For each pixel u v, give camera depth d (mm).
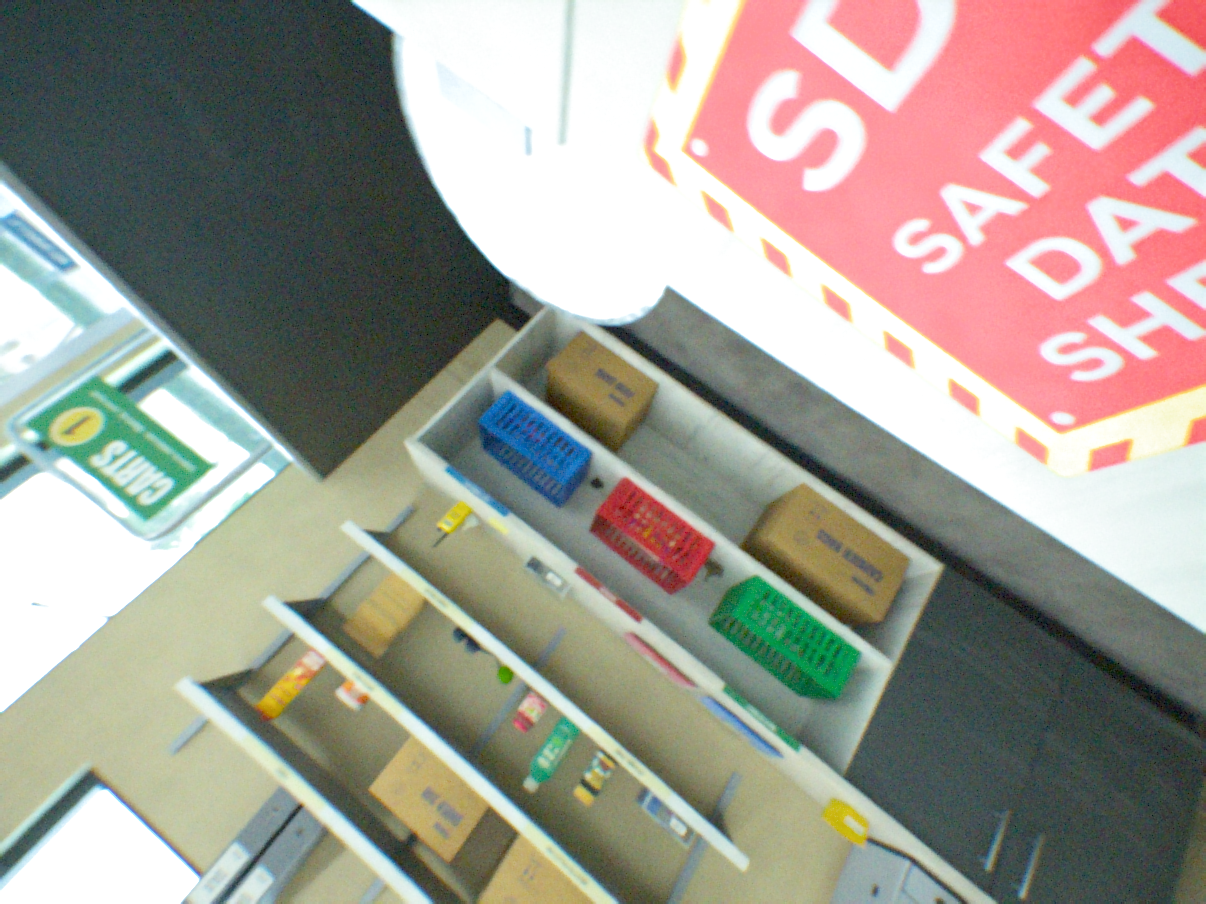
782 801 2093
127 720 1973
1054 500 437
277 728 1964
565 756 2062
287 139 1321
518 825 1723
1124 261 252
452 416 2117
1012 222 265
